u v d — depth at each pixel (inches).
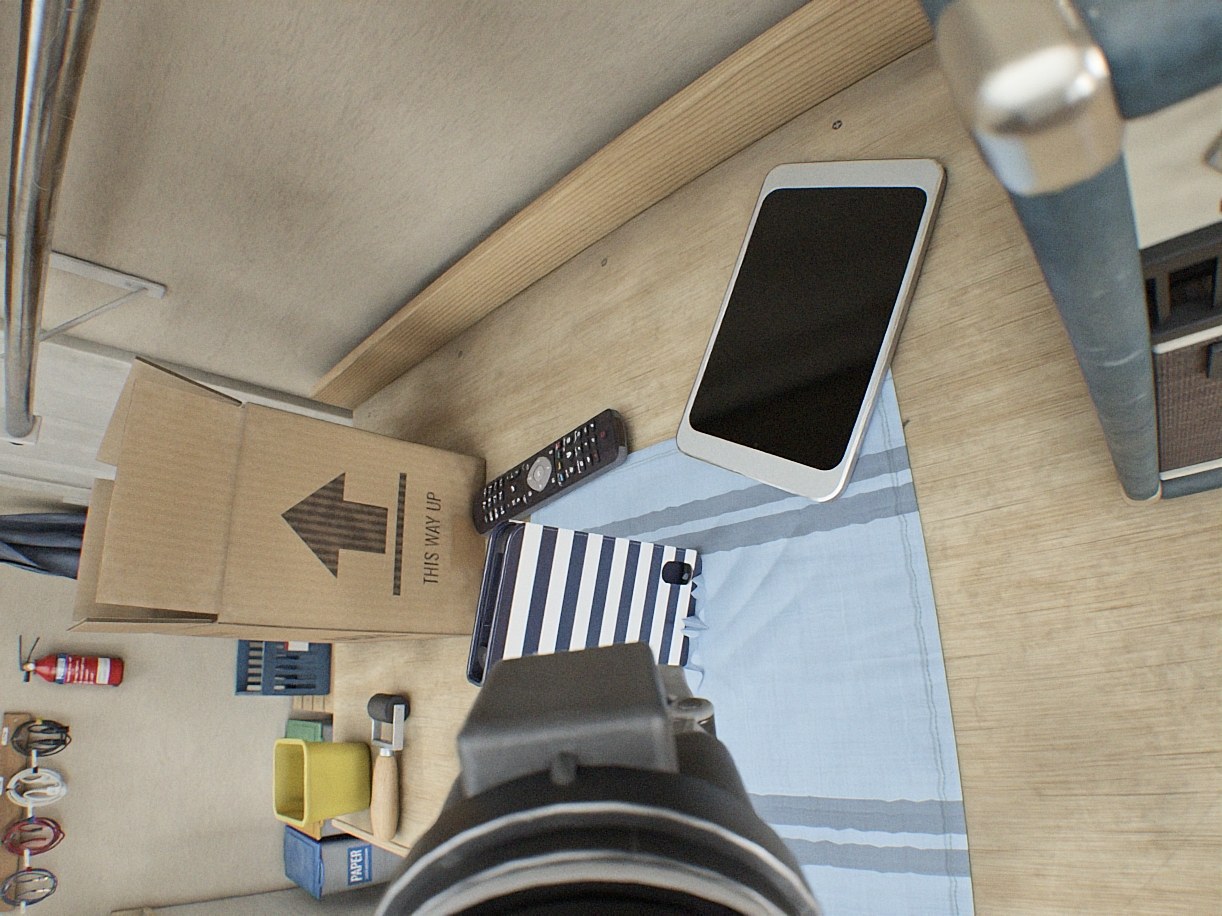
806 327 15.98
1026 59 2.18
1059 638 10.99
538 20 15.93
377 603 20.86
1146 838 9.15
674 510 18.26
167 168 19.52
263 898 71.61
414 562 22.24
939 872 11.45
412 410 31.24
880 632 13.48
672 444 18.80
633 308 21.23
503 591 12.65
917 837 11.93
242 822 75.19
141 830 66.30
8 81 15.02
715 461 17.11
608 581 14.71
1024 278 12.61
